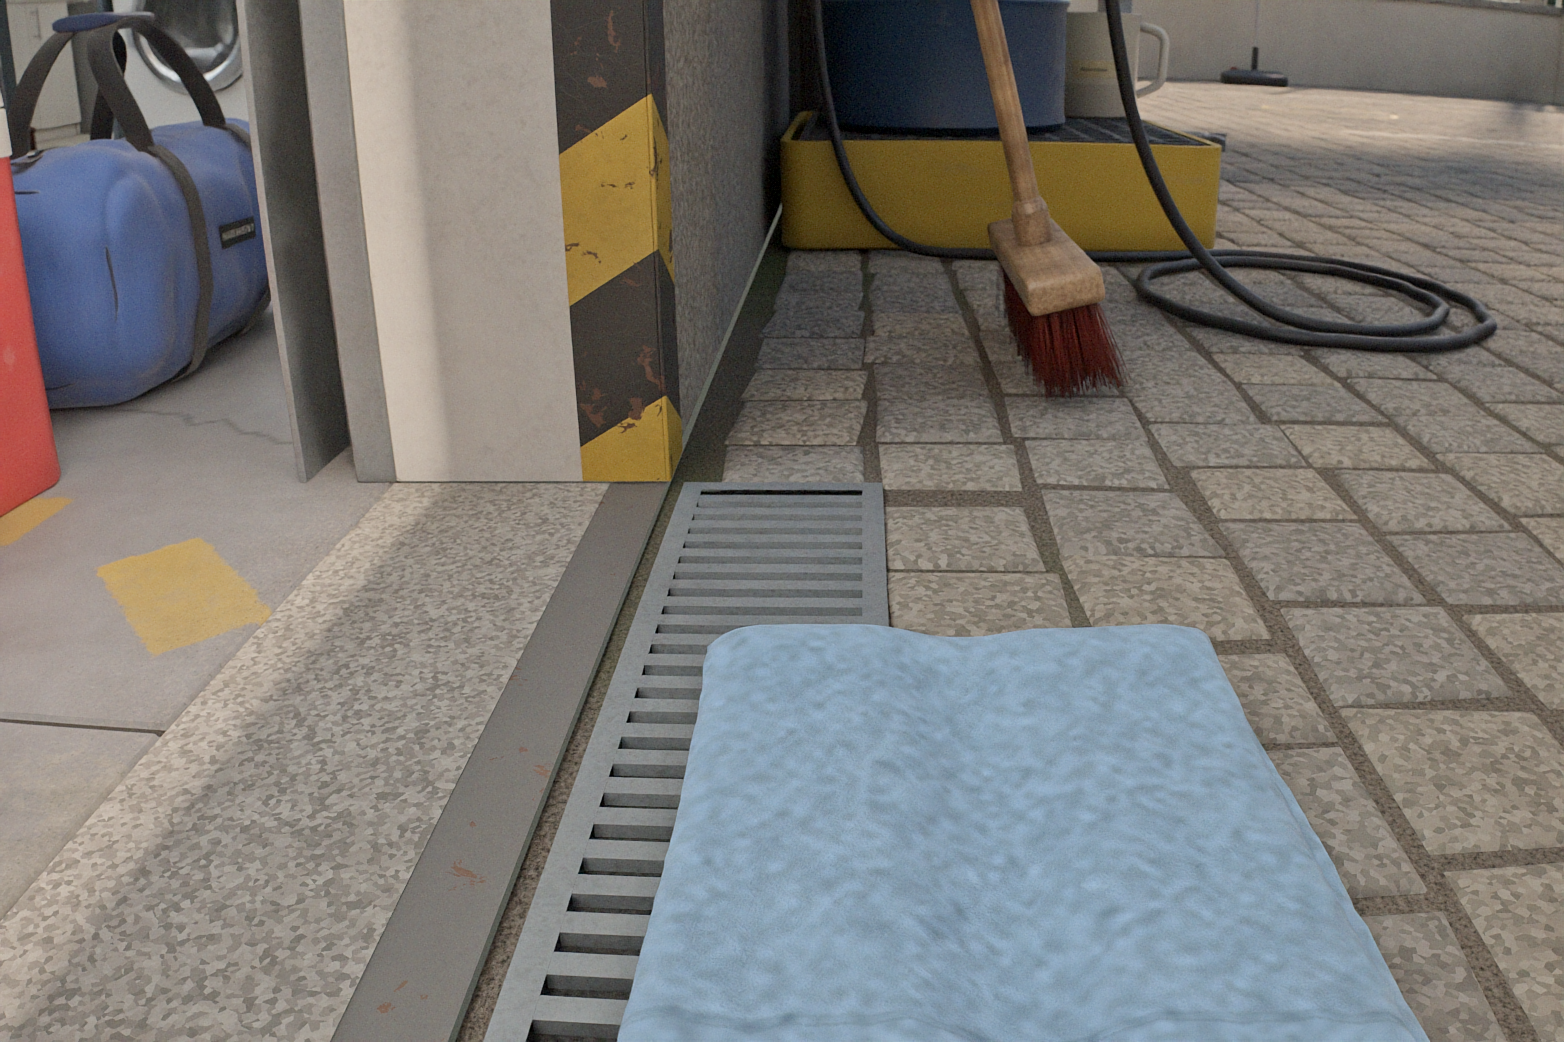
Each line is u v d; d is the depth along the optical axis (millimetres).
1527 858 446
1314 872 405
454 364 820
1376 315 1307
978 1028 357
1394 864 443
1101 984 369
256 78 753
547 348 813
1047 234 1067
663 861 464
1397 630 621
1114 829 432
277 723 553
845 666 539
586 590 687
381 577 704
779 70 2004
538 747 537
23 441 821
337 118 754
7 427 802
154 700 570
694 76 963
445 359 819
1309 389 1043
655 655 616
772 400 1037
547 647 625
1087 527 760
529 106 752
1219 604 656
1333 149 3245
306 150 836
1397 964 394
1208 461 878
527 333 809
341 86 746
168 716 557
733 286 1287
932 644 566
